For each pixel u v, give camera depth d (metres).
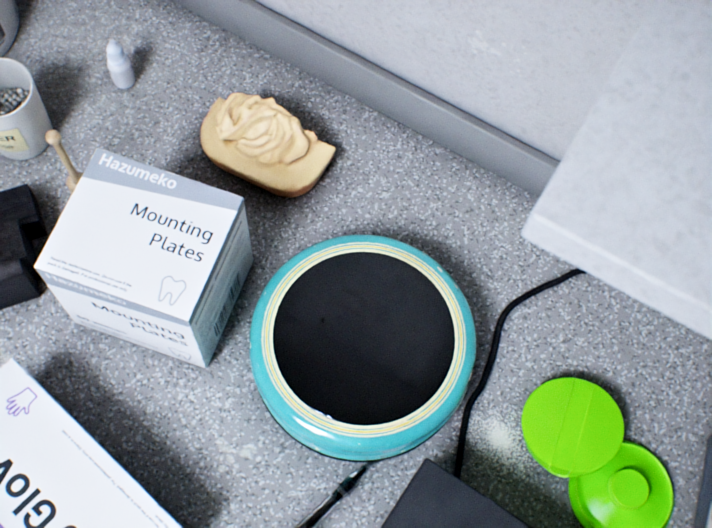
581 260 0.381
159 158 0.886
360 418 0.747
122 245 0.711
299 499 0.776
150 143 0.892
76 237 0.711
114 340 0.818
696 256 0.369
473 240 0.873
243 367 0.815
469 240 0.872
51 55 0.922
